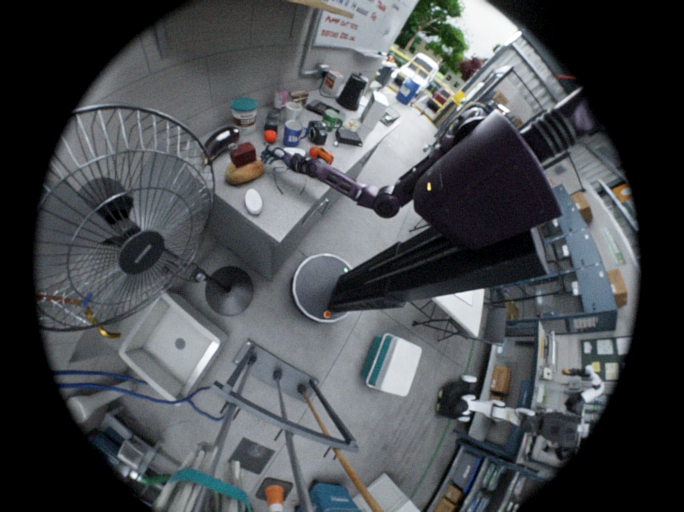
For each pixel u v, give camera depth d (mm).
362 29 629
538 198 153
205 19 187
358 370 1405
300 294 1176
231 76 427
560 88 1378
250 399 1045
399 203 471
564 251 1509
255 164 512
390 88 3876
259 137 630
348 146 806
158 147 182
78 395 296
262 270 1142
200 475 104
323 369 1309
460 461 1302
